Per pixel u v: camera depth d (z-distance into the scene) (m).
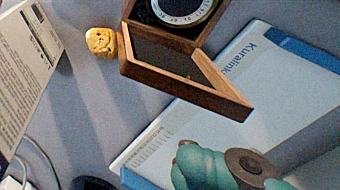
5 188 0.466
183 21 0.239
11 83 0.197
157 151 0.327
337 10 0.214
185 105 0.286
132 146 0.340
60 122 0.387
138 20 0.254
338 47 0.225
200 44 0.234
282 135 0.261
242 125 0.272
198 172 0.061
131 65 0.161
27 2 0.286
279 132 0.261
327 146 0.262
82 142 0.387
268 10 0.232
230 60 0.249
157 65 0.191
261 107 0.257
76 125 0.377
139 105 0.324
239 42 0.240
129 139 0.352
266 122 0.262
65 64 0.339
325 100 0.234
